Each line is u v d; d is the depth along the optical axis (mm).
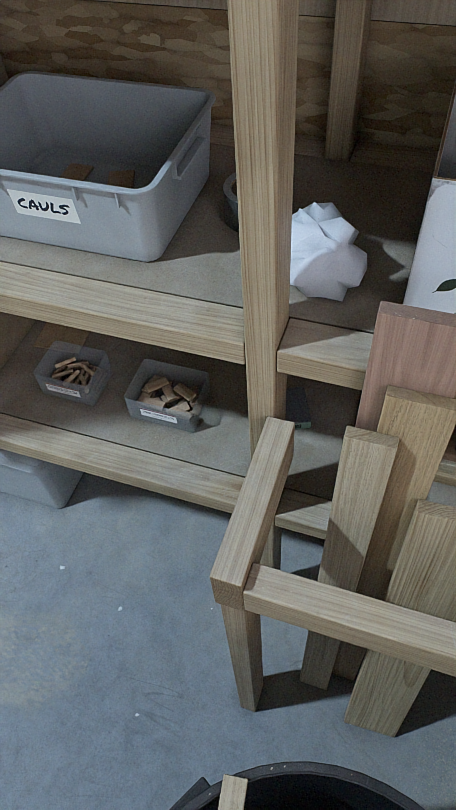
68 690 1550
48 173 1105
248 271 719
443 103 1018
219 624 1627
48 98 1075
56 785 1426
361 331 834
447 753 1417
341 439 1306
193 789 779
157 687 1541
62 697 1541
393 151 1086
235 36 515
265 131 573
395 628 754
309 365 816
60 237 955
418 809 716
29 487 1782
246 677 1221
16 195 906
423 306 801
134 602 1677
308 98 1085
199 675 1553
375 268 904
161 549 1767
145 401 1359
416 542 912
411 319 675
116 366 1472
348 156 1072
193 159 914
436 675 1519
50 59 1191
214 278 912
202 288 901
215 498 1239
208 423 1353
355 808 872
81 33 1129
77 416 1387
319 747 1440
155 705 1517
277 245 679
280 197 639
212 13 1026
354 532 960
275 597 787
